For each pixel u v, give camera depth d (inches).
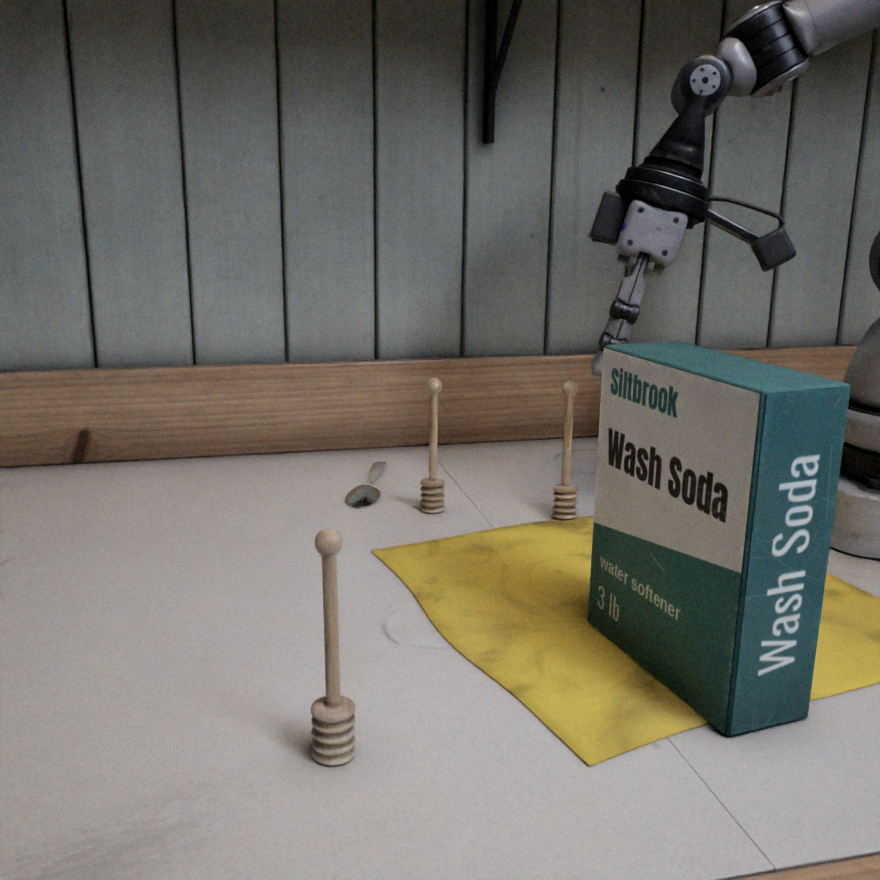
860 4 24.36
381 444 36.61
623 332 26.57
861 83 38.15
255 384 34.87
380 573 24.58
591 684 18.98
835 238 39.68
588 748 16.78
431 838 14.48
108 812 15.01
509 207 36.11
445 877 13.66
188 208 33.46
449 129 34.83
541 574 24.52
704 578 17.38
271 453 35.81
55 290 33.12
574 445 37.38
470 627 21.43
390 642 20.80
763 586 16.54
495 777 16.01
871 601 23.02
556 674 19.36
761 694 17.21
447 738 17.15
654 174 25.85
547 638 20.96
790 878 13.68
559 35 34.97
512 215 36.22
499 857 14.08
